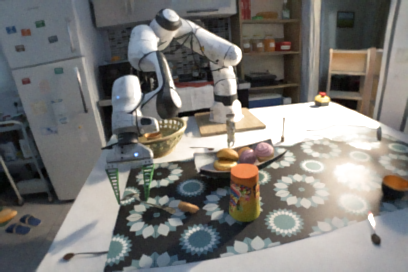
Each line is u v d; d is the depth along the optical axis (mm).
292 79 2232
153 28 846
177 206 600
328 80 1927
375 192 568
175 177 750
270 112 1302
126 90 615
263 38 2239
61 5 1327
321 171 700
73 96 1572
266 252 447
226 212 575
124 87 617
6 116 1631
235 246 470
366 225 470
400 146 788
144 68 782
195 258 448
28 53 1402
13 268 1281
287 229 498
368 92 1781
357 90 3469
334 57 1915
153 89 1794
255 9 2117
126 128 593
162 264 438
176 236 510
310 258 416
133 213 594
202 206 605
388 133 908
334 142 879
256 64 2334
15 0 1270
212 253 458
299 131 1016
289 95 2353
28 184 1857
